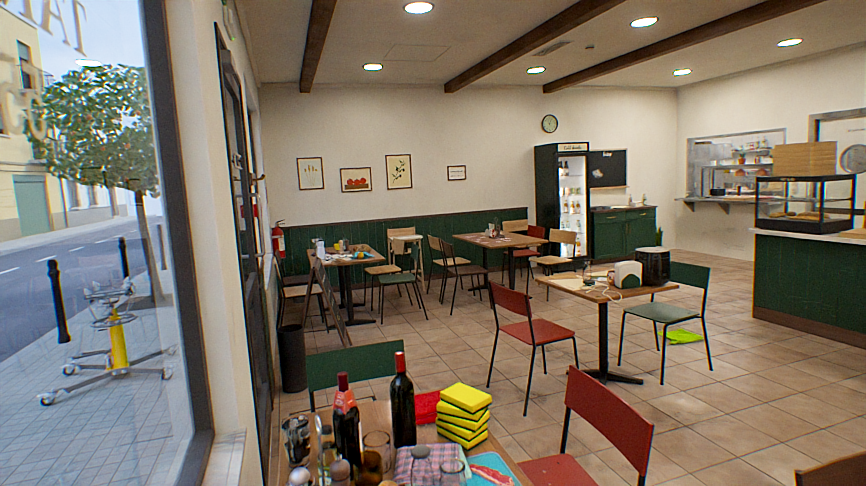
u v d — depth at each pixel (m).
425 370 3.692
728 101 7.060
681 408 2.896
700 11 3.974
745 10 3.949
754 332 4.086
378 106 6.392
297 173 6.145
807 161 3.875
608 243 7.273
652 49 4.970
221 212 1.602
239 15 3.356
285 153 6.073
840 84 5.611
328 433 1.152
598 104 7.496
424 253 6.802
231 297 1.657
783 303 4.170
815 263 3.882
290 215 6.169
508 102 6.996
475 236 5.962
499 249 7.179
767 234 4.195
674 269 3.552
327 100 6.173
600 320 3.294
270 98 5.950
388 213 6.584
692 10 3.937
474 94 6.813
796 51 5.666
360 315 5.287
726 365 3.463
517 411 2.981
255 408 2.066
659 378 3.320
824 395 2.939
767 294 4.308
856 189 5.595
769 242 4.248
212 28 1.805
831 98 5.719
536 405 3.043
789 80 6.179
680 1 3.702
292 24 3.759
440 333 4.538
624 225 7.326
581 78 6.173
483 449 1.360
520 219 7.242
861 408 2.760
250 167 3.296
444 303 5.590
